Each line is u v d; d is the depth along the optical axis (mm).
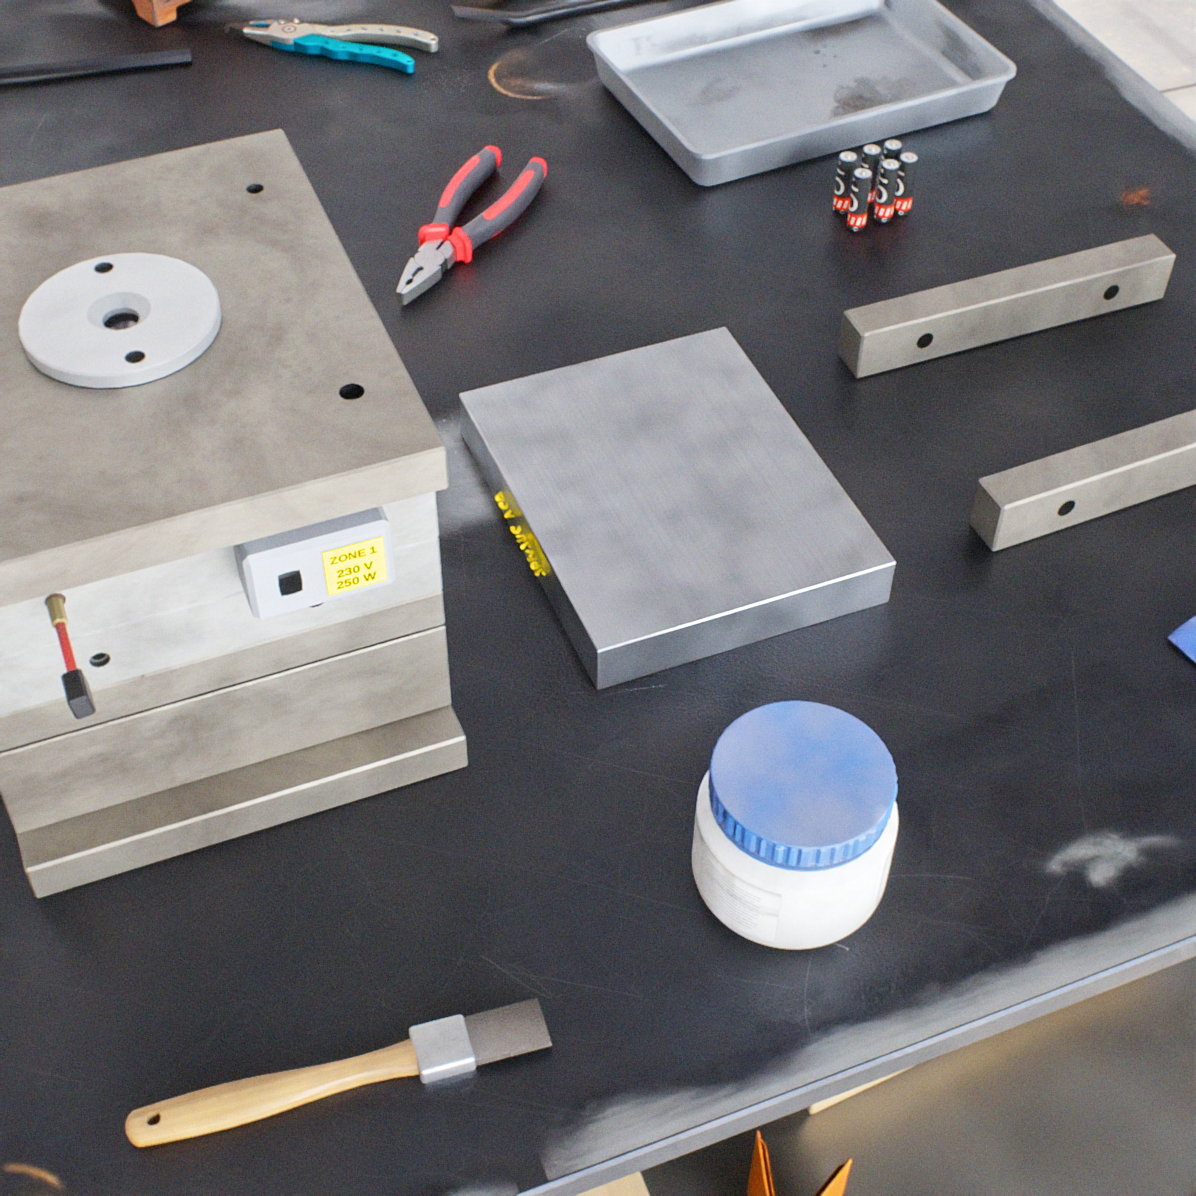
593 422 1150
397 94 1490
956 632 1075
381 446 823
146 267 903
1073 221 1372
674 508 1095
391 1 1599
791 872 877
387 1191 829
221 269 916
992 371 1245
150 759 933
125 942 921
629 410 1158
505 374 1238
